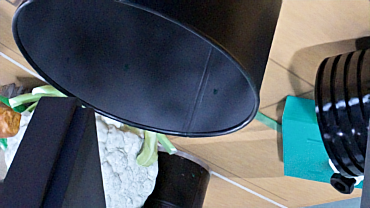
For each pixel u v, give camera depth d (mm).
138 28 320
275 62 628
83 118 82
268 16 258
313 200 909
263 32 253
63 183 68
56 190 67
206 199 997
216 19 229
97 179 87
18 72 770
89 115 83
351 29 563
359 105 506
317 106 520
